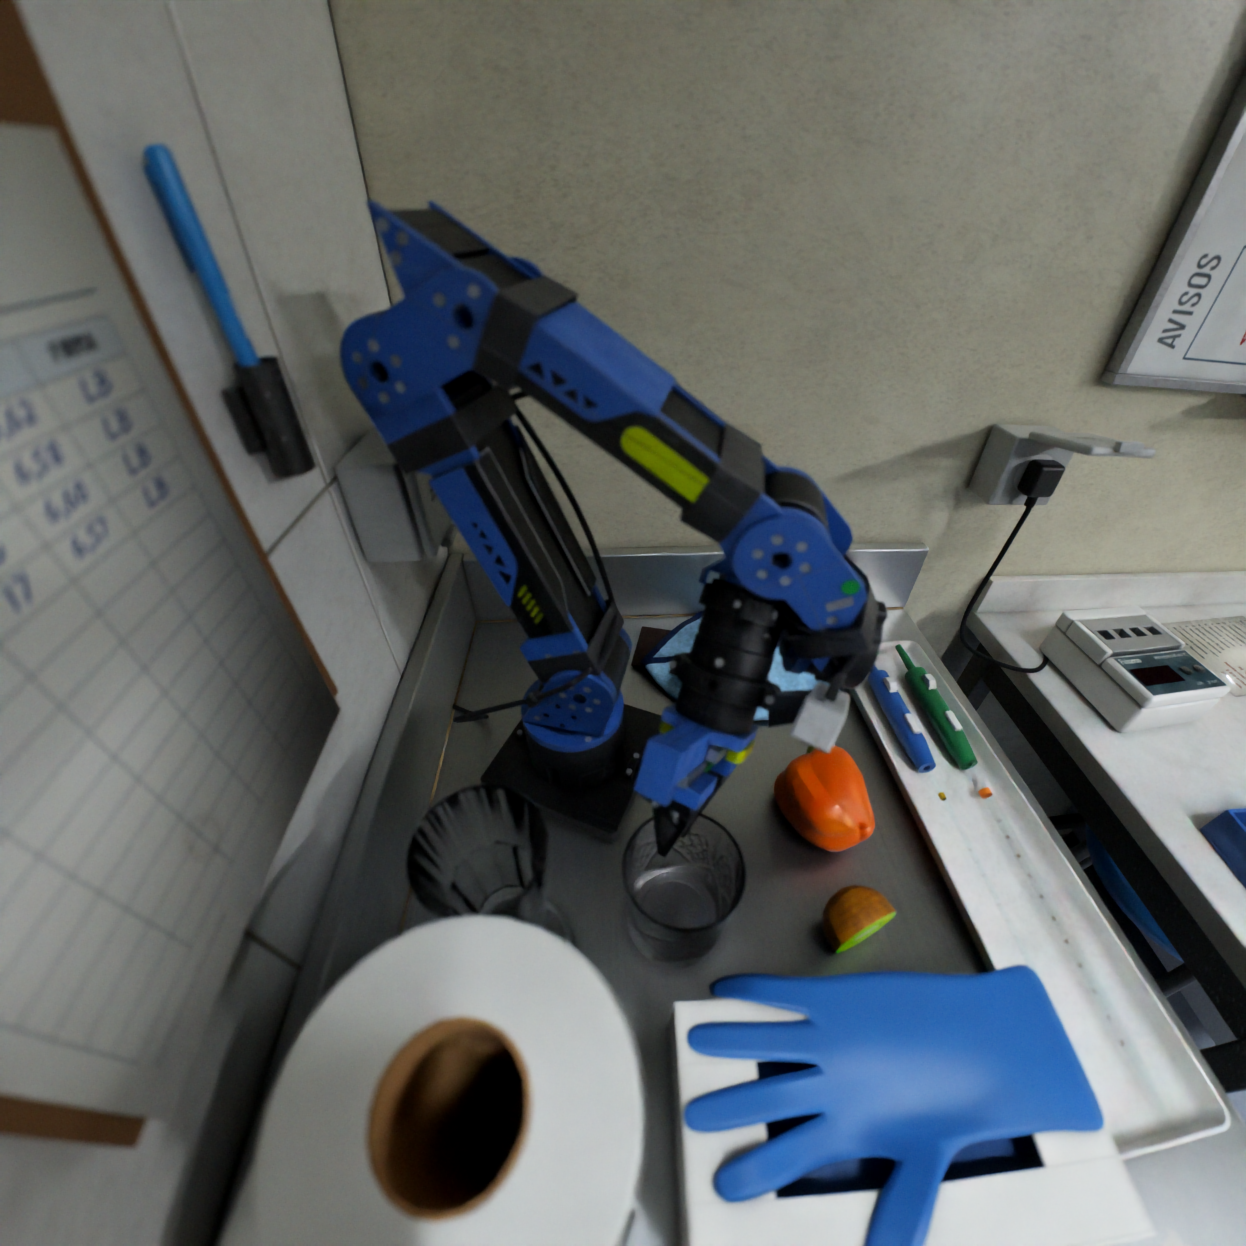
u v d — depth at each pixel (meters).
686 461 0.261
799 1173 0.235
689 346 0.494
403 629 0.478
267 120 0.262
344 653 0.364
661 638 0.644
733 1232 0.215
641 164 0.396
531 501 0.346
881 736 0.507
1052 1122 0.239
